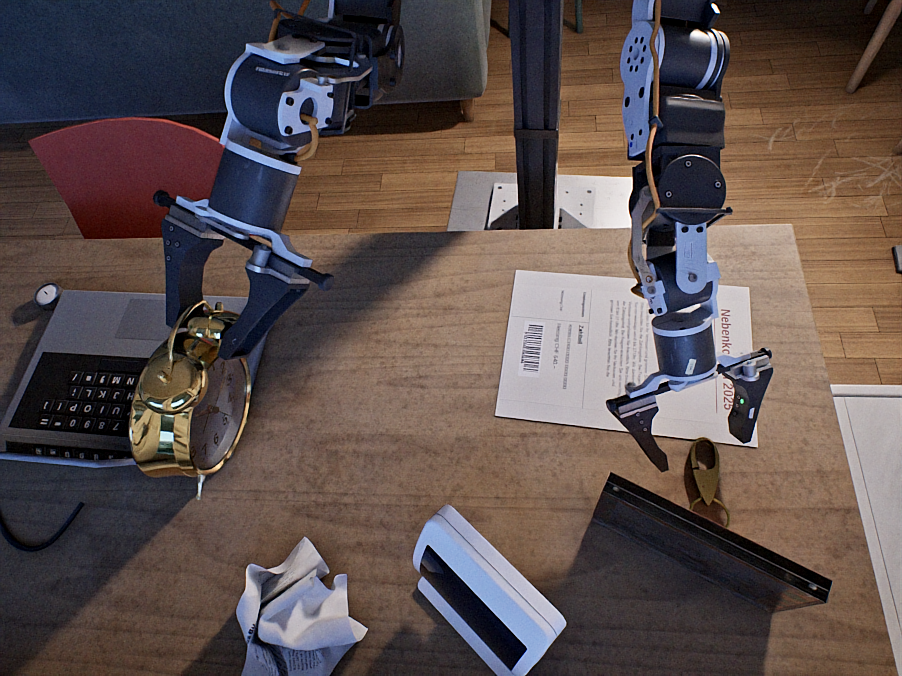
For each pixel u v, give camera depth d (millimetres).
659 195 558
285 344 831
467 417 751
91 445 708
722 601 626
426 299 837
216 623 675
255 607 626
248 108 438
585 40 2118
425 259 868
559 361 769
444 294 837
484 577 512
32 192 2101
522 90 838
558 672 614
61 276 936
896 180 1701
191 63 1799
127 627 685
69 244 965
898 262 1569
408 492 717
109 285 916
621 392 741
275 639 609
